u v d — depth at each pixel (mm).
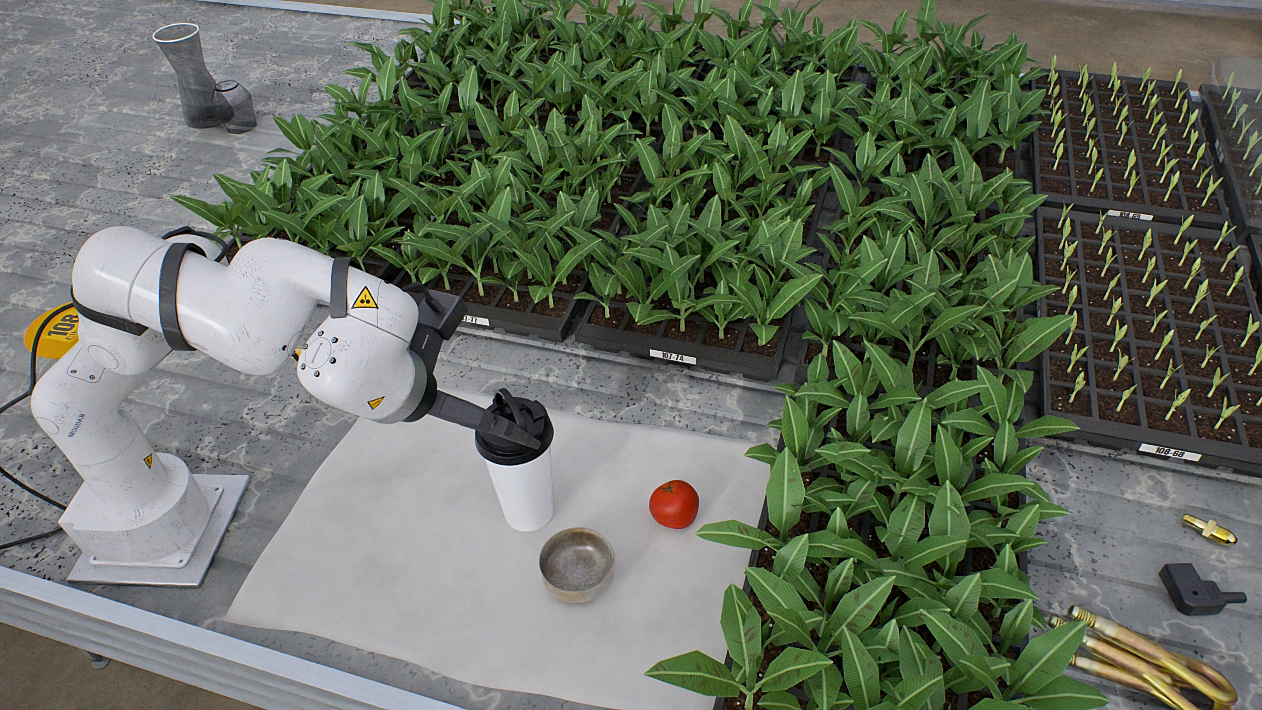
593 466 1207
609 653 1006
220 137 1912
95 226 1678
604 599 1057
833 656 936
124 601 1078
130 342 818
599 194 1497
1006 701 848
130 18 2415
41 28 2401
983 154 1643
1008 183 1440
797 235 1344
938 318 1183
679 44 1876
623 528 1131
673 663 817
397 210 1458
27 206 1738
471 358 1373
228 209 1449
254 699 1075
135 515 1066
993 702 781
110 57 2234
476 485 1190
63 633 1134
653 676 801
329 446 1259
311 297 794
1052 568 1074
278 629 1043
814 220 1508
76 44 2309
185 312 758
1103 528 1106
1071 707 825
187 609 1067
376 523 1150
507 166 1509
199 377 1372
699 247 1355
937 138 1563
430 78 1778
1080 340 1276
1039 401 1266
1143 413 1164
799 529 1054
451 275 1431
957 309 1157
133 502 1057
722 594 1057
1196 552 1081
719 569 1082
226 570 1114
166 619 1030
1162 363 1234
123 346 817
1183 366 1224
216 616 1059
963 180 1445
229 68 2161
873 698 842
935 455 1016
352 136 1654
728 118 1577
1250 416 1153
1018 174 1590
